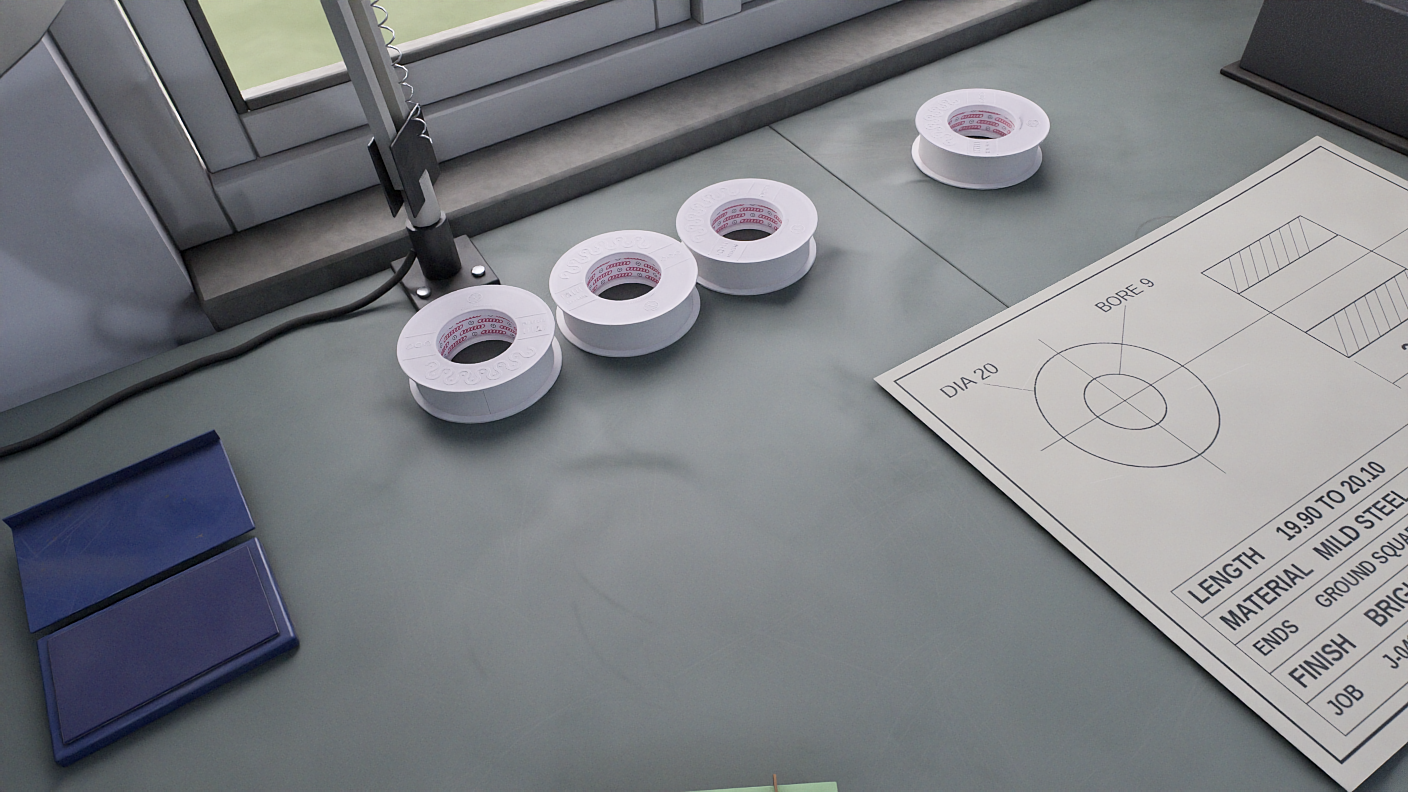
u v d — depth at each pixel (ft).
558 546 1.646
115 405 1.964
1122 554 1.549
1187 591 1.497
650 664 1.480
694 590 1.567
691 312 2.042
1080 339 1.905
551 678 1.474
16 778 1.424
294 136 2.216
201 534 1.671
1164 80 2.578
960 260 2.112
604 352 1.972
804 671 1.455
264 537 1.702
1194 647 1.430
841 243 2.183
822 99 2.633
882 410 1.817
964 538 1.604
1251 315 1.924
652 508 1.690
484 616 1.559
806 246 2.106
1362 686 1.376
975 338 1.926
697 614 1.535
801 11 2.695
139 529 1.684
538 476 1.759
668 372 1.927
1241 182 2.221
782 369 1.911
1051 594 1.520
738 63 2.672
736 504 1.684
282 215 2.277
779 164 2.425
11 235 1.871
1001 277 2.063
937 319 1.984
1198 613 1.469
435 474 1.778
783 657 1.473
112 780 1.411
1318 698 1.367
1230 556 1.538
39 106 1.762
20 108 1.749
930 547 1.595
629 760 1.377
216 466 1.773
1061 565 1.556
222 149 2.152
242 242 2.224
